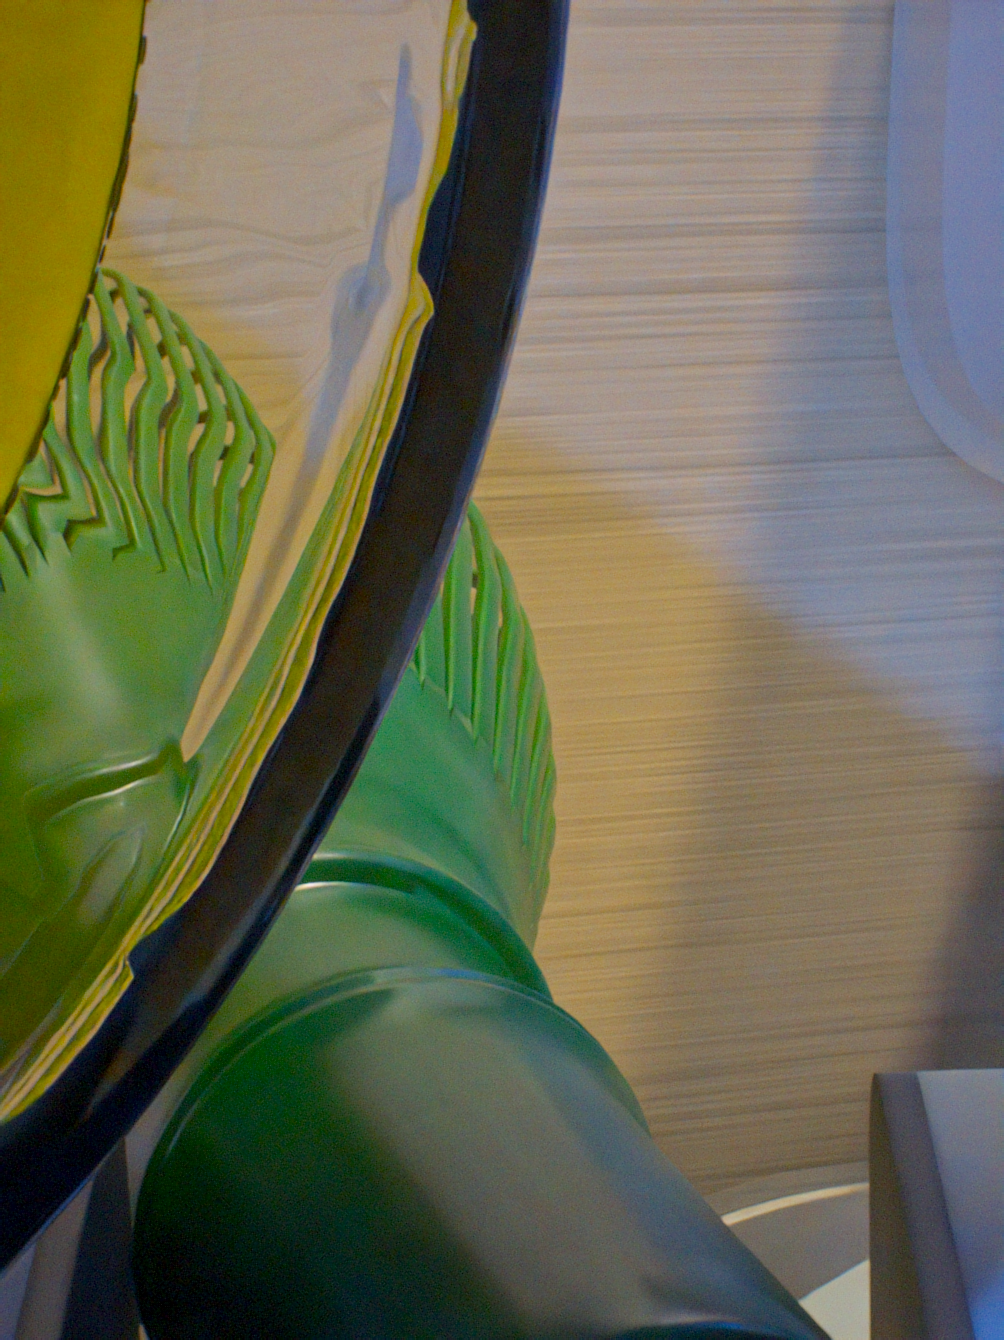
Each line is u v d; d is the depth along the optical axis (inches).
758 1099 10.18
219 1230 6.03
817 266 9.61
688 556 9.70
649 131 9.36
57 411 3.88
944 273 9.73
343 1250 5.68
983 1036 10.36
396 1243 5.60
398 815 7.13
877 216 9.62
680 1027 10.05
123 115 3.85
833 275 9.63
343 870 6.78
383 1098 5.97
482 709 7.87
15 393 3.91
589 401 9.50
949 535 9.93
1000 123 9.67
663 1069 10.06
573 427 9.50
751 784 9.93
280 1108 6.08
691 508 9.67
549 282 9.38
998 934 10.29
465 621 8.08
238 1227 5.98
